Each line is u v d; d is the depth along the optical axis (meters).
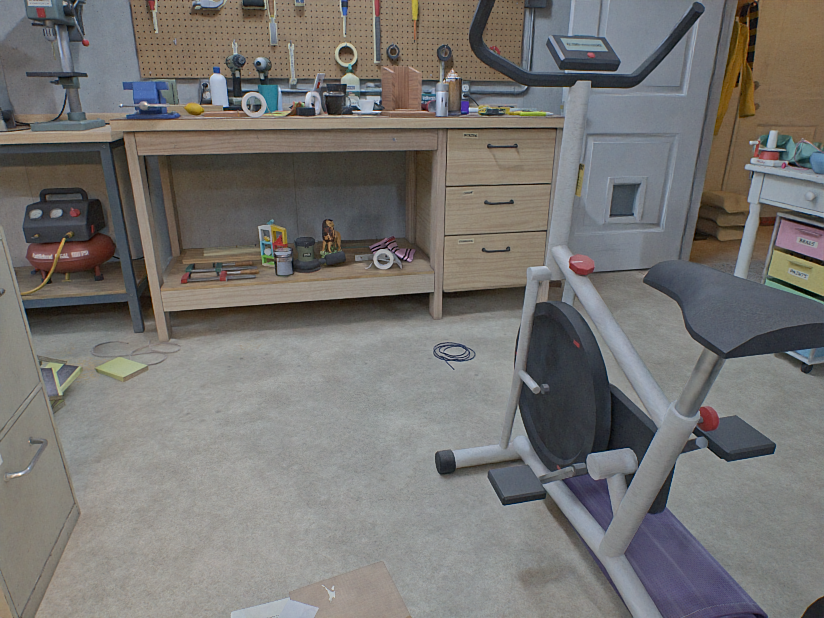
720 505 1.417
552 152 2.398
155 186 2.652
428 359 2.189
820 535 1.317
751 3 3.772
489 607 1.133
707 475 1.531
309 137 2.146
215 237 2.805
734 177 4.324
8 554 1.019
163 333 2.293
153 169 2.623
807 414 1.826
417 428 1.740
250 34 2.490
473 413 1.824
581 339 1.159
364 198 2.909
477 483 1.497
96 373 2.053
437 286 2.505
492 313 2.648
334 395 1.924
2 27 2.283
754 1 3.739
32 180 2.518
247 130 2.085
